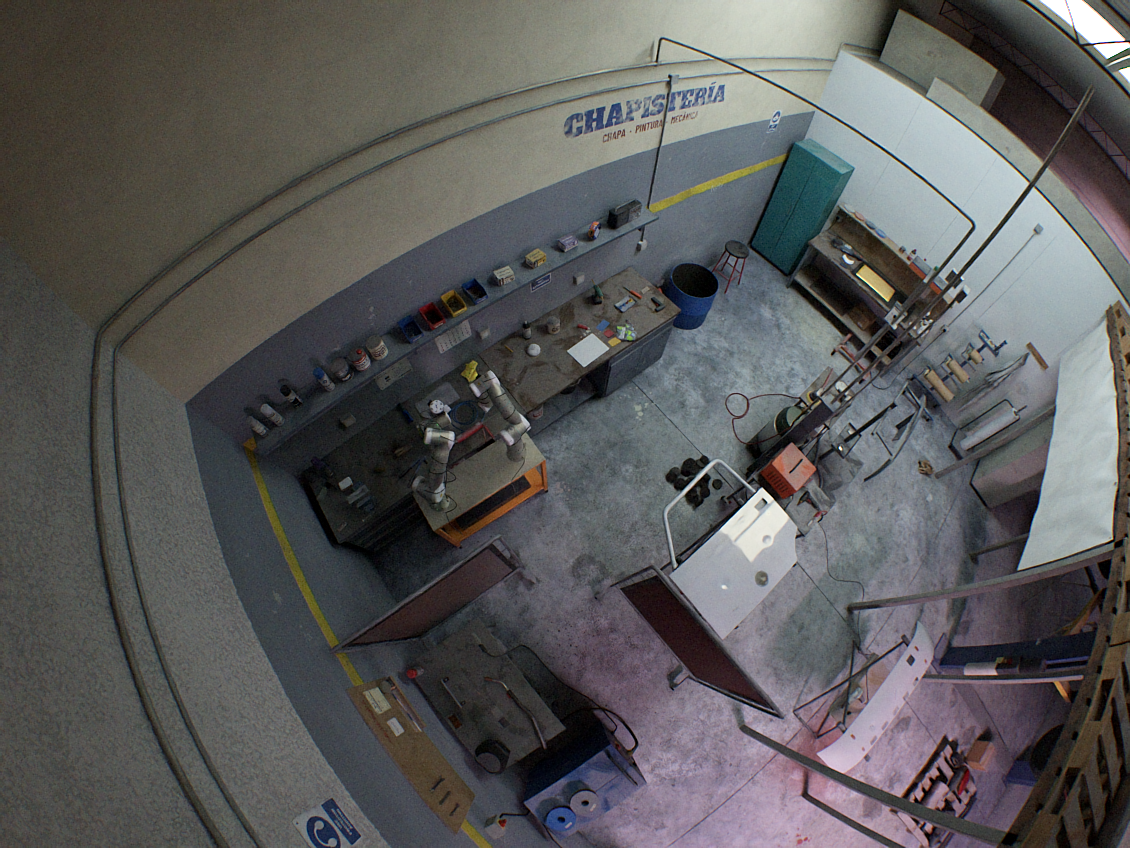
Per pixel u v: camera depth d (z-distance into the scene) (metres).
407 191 1.957
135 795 0.386
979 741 2.469
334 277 2.069
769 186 4.478
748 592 2.729
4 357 0.543
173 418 1.667
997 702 2.691
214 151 1.113
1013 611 3.171
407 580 3.619
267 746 0.980
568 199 2.774
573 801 2.142
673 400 4.410
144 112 0.757
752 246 5.455
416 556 3.715
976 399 3.753
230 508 1.828
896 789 2.500
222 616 1.257
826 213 4.281
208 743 0.753
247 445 2.468
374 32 1.151
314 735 1.260
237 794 0.696
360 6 1.012
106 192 0.846
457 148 1.926
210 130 1.032
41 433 0.682
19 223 0.558
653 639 3.417
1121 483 0.958
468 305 2.755
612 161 2.701
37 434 0.660
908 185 3.245
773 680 3.203
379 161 1.709
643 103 2.368
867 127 3.201
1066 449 1.711
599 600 3.492
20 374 0.621
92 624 0.610
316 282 2.009
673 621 2.365
